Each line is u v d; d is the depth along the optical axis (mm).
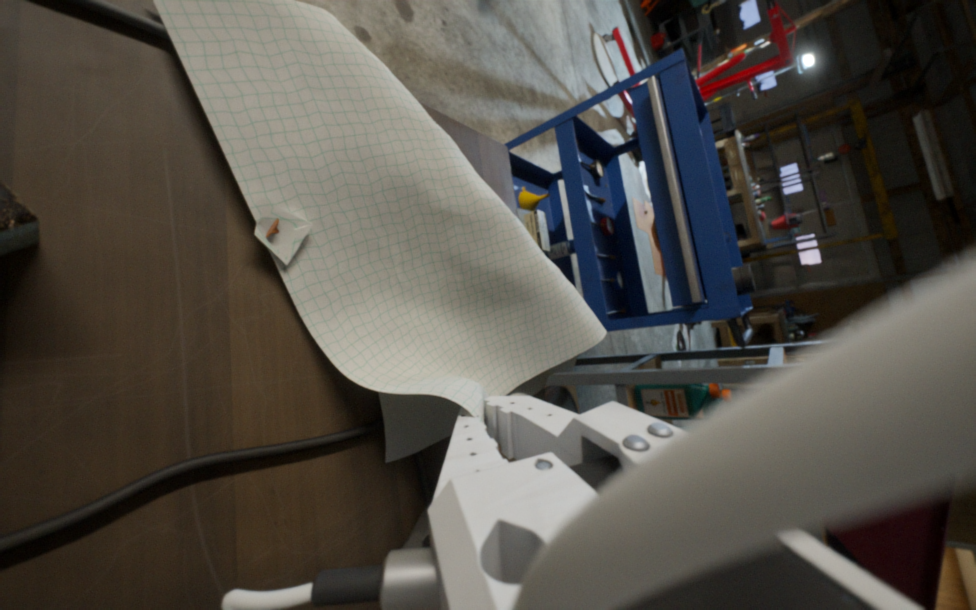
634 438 88
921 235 6661
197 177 127
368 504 153
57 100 104
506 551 72
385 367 159
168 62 127
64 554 91
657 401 1129
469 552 65
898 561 819
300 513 133
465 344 207
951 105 6422
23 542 85
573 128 1222
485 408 152
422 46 1476
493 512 73
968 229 6230
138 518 102
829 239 7298
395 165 165
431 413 181
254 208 134
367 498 153
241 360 127
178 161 124
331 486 143
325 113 149
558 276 239
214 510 114
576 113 1212
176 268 118
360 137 156
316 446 138
